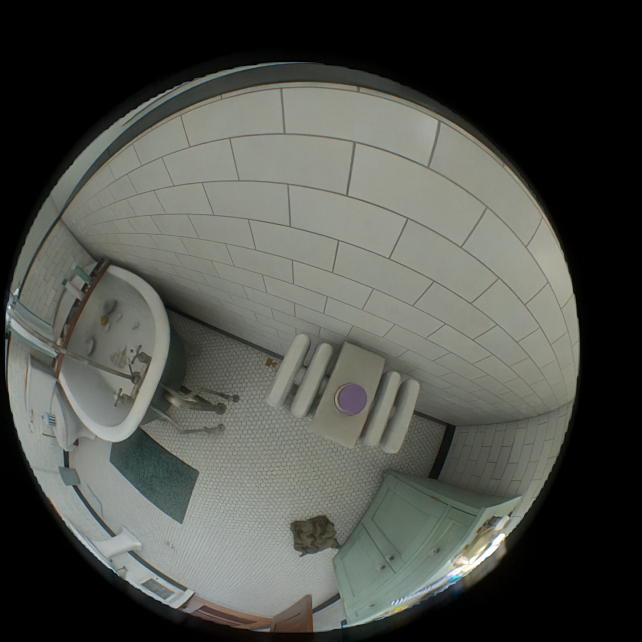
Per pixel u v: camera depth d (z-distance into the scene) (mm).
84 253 832
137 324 1033
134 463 927
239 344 1188
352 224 221
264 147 148
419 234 183
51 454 536
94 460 904
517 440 335
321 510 860
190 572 603
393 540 421
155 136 108
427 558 202
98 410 603
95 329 1065
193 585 509
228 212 278
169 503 847
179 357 759
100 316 1099
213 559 705
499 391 346
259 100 74
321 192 193
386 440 426
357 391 394
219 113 92
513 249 97
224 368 1144
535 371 185
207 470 951
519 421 373
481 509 175
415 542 313
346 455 962
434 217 150
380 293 318
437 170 95
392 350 479
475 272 172
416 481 593
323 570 675
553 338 95
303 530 785
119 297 1069
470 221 121
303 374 493
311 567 694
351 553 564
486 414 518
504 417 444
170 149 148
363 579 323
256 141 141
